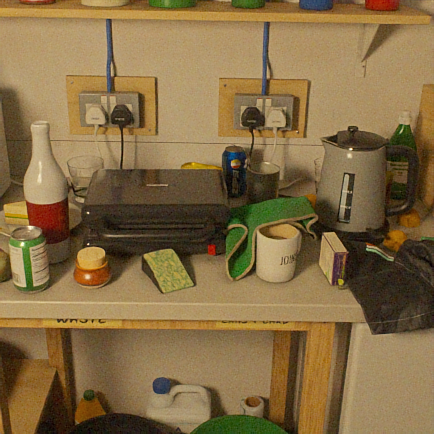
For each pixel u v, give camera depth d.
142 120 1.625
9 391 1.781
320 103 1.631
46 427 2.066
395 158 1.560
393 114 1.644
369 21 1.352
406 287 1.197
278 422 1.972
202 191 1.324
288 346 1.855
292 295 1.186
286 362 1.878
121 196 1.292
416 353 1.246
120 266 1.272
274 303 1.160
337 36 1.562
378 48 1.575
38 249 1.139
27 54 1.575
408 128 1.540
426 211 1.544
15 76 1.597
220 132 1.640
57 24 1.546
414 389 1.283
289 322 1.220
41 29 1.550
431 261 1.217
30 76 1.597
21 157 1.685
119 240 1.201
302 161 1.695
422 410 1.305
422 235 1.424
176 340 1.929
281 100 1.566
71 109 1.612
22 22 1.543
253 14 1.344
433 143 1.519
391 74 1.602
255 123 1.558
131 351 1.945
